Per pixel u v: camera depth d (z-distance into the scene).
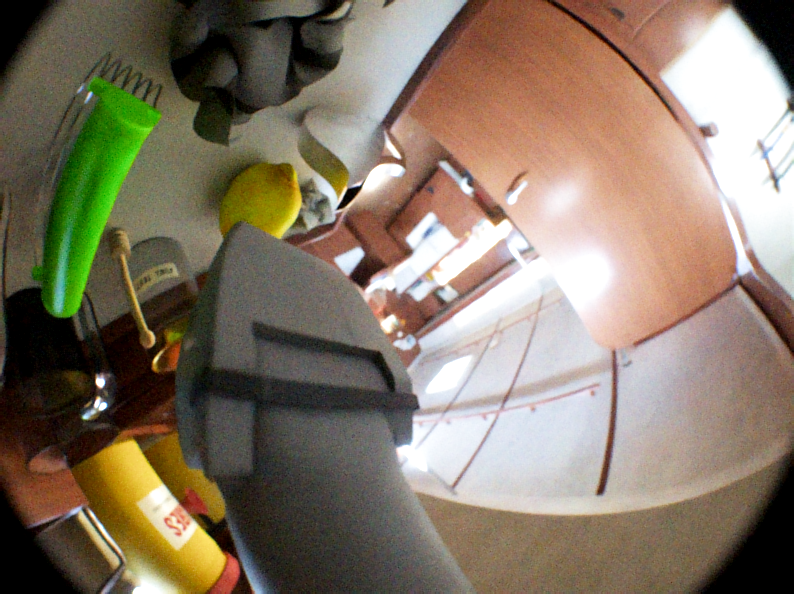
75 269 0.052
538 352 1.817
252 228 0.108
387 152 1.969
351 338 0.097
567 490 0.598
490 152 0.897
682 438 0.342
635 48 0.342
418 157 2.424
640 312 0.712
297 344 0.080
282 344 0.074
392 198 2.976
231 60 0.083
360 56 0.169
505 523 0.342
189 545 0.147
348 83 0.193
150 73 0.068
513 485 0.831
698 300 0.497
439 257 4.046
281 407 0.056
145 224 0.153
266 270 0.087
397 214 3.633
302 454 0.051
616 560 0.101
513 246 3.361
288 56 0.106
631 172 0.571
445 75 0.837
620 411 0.722
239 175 0.185
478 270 3.896
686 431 0.345
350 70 0.179
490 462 1.100
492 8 0.554
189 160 0.147
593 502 0.446
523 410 1.333
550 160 0.762
